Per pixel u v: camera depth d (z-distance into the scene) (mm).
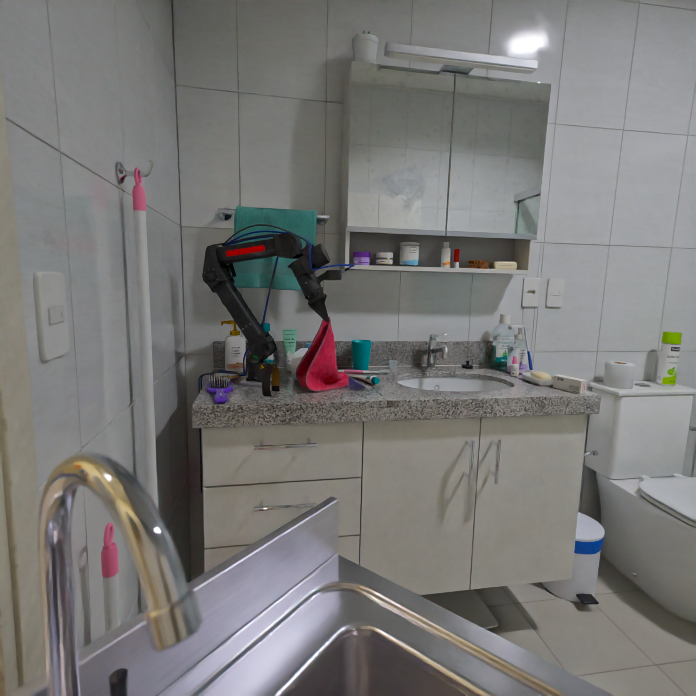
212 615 439
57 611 267
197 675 419
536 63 1453
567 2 1647
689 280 1921
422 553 1328
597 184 1775
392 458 1264
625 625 1553
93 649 352
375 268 1539
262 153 1523
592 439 1875
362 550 1289
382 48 1546
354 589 546
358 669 499
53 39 621
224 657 439
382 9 1528
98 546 772
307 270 1270
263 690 413
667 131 1796
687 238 1888
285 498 1221
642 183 1811
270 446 1147
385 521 1289
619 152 1771
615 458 1779
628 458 1788
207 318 1570
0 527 488
